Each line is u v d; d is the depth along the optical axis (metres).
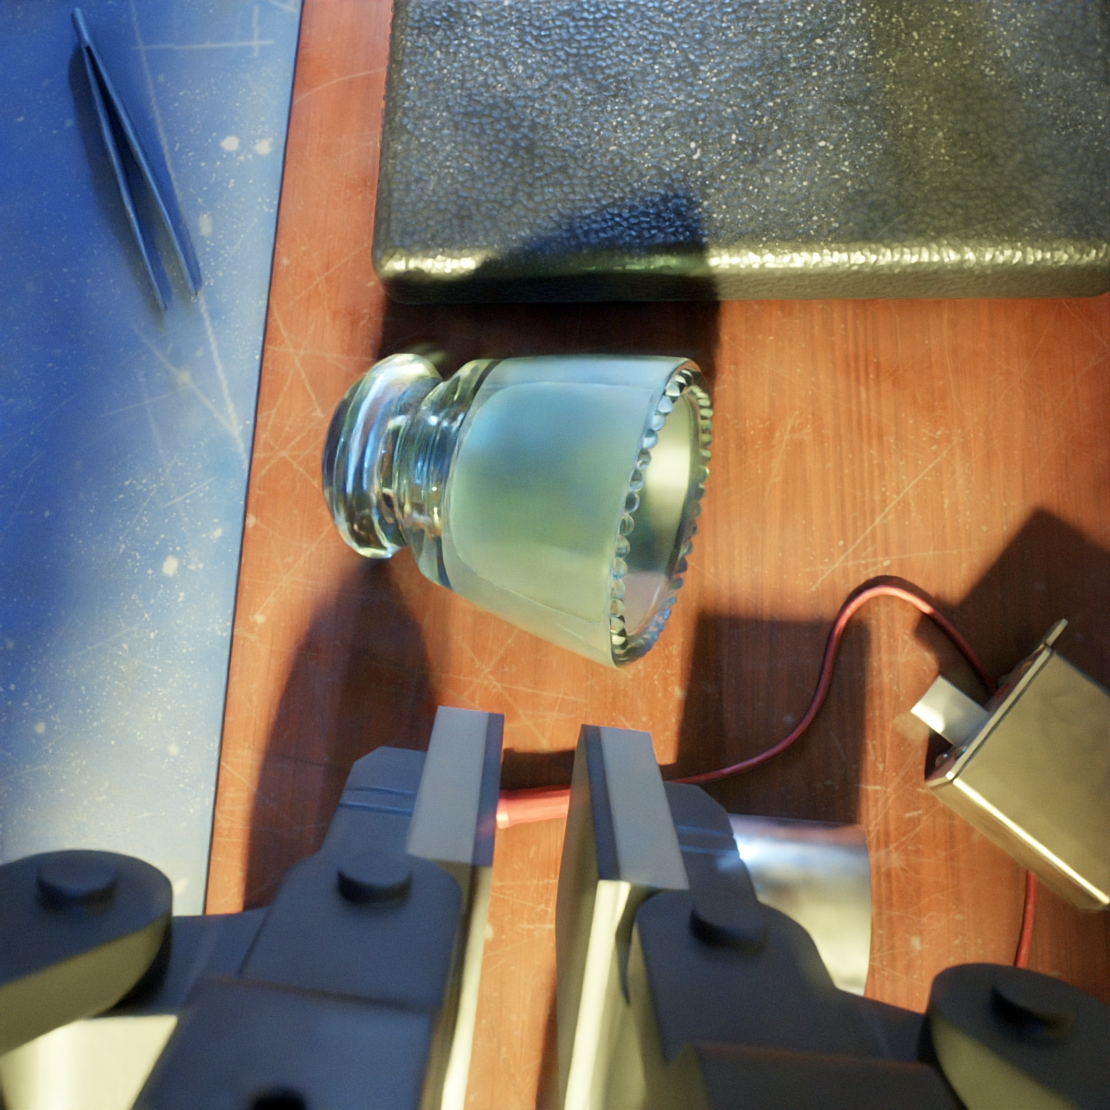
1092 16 0.352
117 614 0.383
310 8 0.437
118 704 0.375
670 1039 0.069
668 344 0.382
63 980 0.070
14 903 0.075
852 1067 0.059
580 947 0.097
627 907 0.089
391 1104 0.053
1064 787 0.303
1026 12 0.356
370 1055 0.056
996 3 0.358
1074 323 0.364
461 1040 0.092
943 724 0.324
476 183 0.369
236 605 0.381
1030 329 0.365
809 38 0.365
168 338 0.406
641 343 0.383
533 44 0.379
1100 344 0.361
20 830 0.370
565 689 0.359
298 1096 0.053
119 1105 0.074
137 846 0.363
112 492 0.395
